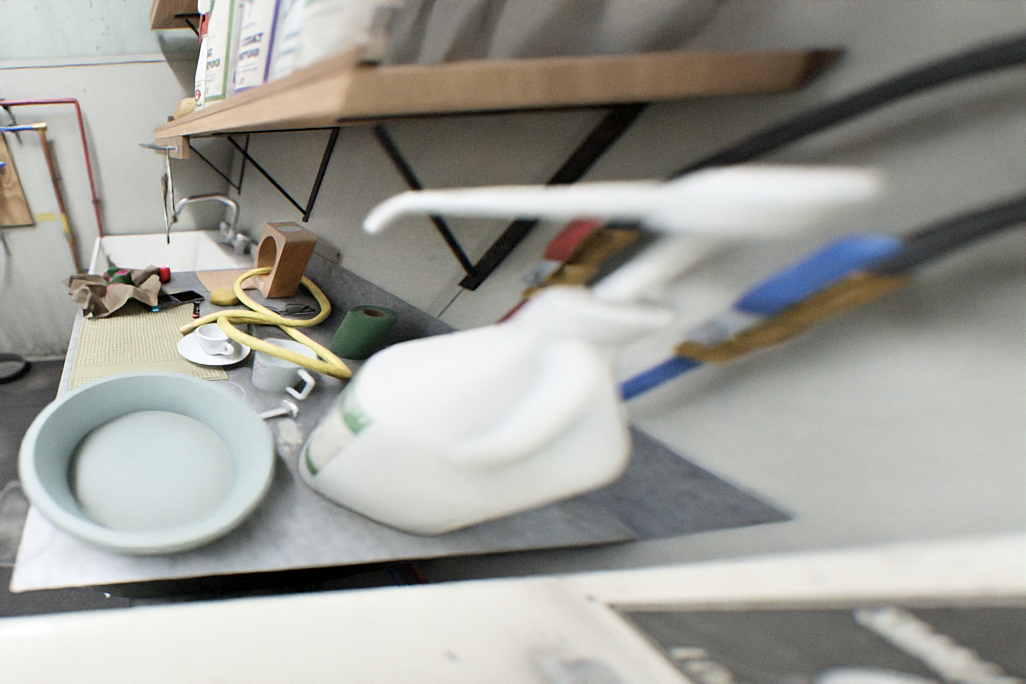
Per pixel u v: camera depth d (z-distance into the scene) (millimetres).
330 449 285
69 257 1485
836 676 154
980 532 168
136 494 335
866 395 191
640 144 263
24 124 1078
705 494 249
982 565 134
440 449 205
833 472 203
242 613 243
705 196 121
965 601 136
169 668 219
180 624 239
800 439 212
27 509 1146
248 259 1040
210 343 502
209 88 481
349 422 254
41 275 1552
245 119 324
